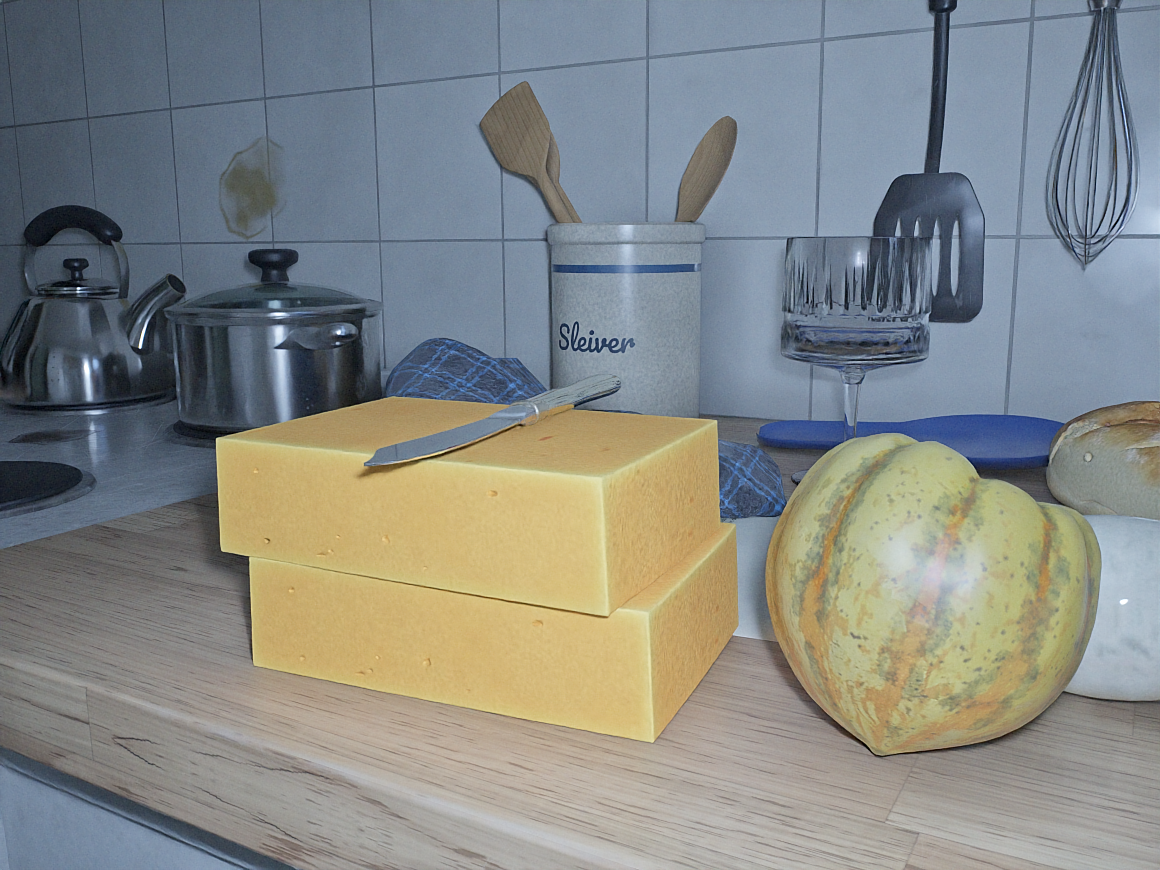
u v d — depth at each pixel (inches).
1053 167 28.37
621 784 11.22
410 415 15.60
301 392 31.77
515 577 12.17
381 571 13.05
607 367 30.45
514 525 12.04
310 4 40.50
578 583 11.81
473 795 11.02
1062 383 29.17
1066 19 27.61
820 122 31.36
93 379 37.91
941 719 10.53
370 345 33.72
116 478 27.47
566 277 30.77
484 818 10.63
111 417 37.19
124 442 32.46
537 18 35.60
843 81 30.81
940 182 27.29
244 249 44.55
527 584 12.11
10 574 18.50
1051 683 10.42
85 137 48.63
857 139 30.89
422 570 12.75
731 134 29.48
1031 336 29.38
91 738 13.97
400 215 39.99
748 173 32.76
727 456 22.03
